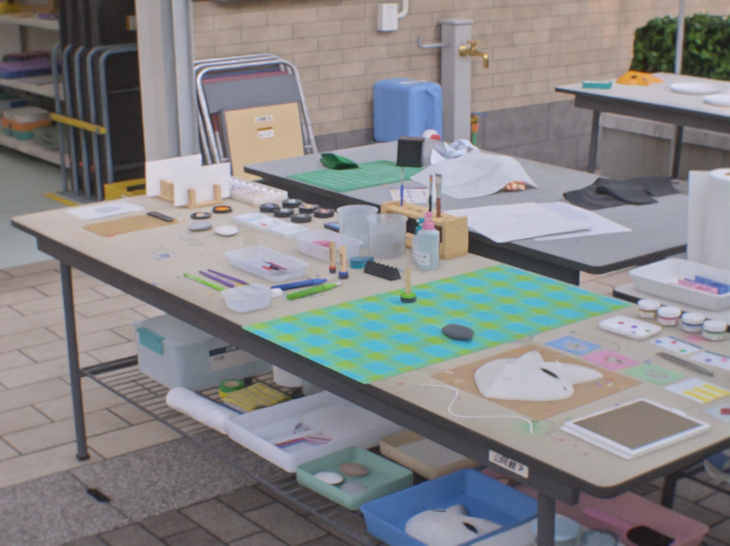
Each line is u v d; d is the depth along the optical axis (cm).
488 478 230.0
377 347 206.3
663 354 201.4
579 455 166.3
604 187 288.7
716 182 235.2
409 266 250.2
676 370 195.1
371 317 220.6
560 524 211.2
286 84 478.3
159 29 456.7
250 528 273.7
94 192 563.1
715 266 239.7
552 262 245.4
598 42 596.1
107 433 322.5
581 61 592.8
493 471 238.3
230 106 463.7
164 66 460.4
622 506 228.0
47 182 602.6
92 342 388.0
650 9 611.9
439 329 214.3
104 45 541.7
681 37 477.3
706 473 296.7
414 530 218.7
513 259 258.4
